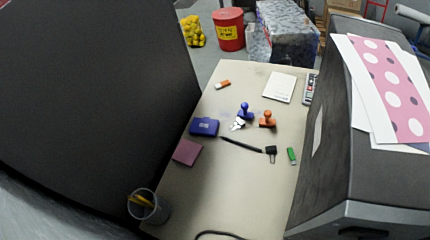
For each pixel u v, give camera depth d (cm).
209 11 300.6
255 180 50.6
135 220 56.7
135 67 47.5
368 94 17.4
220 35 200.1
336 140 19.9
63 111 30.7
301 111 60.4
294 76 69.1
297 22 80.1
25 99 22.8
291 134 56.4
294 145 54.1
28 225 13.2
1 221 9.4
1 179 17.5
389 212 10.5
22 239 9.9
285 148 54.2
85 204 37.7
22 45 20.1
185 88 74.4
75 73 31.7
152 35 50.6
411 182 11.0
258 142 57.3
